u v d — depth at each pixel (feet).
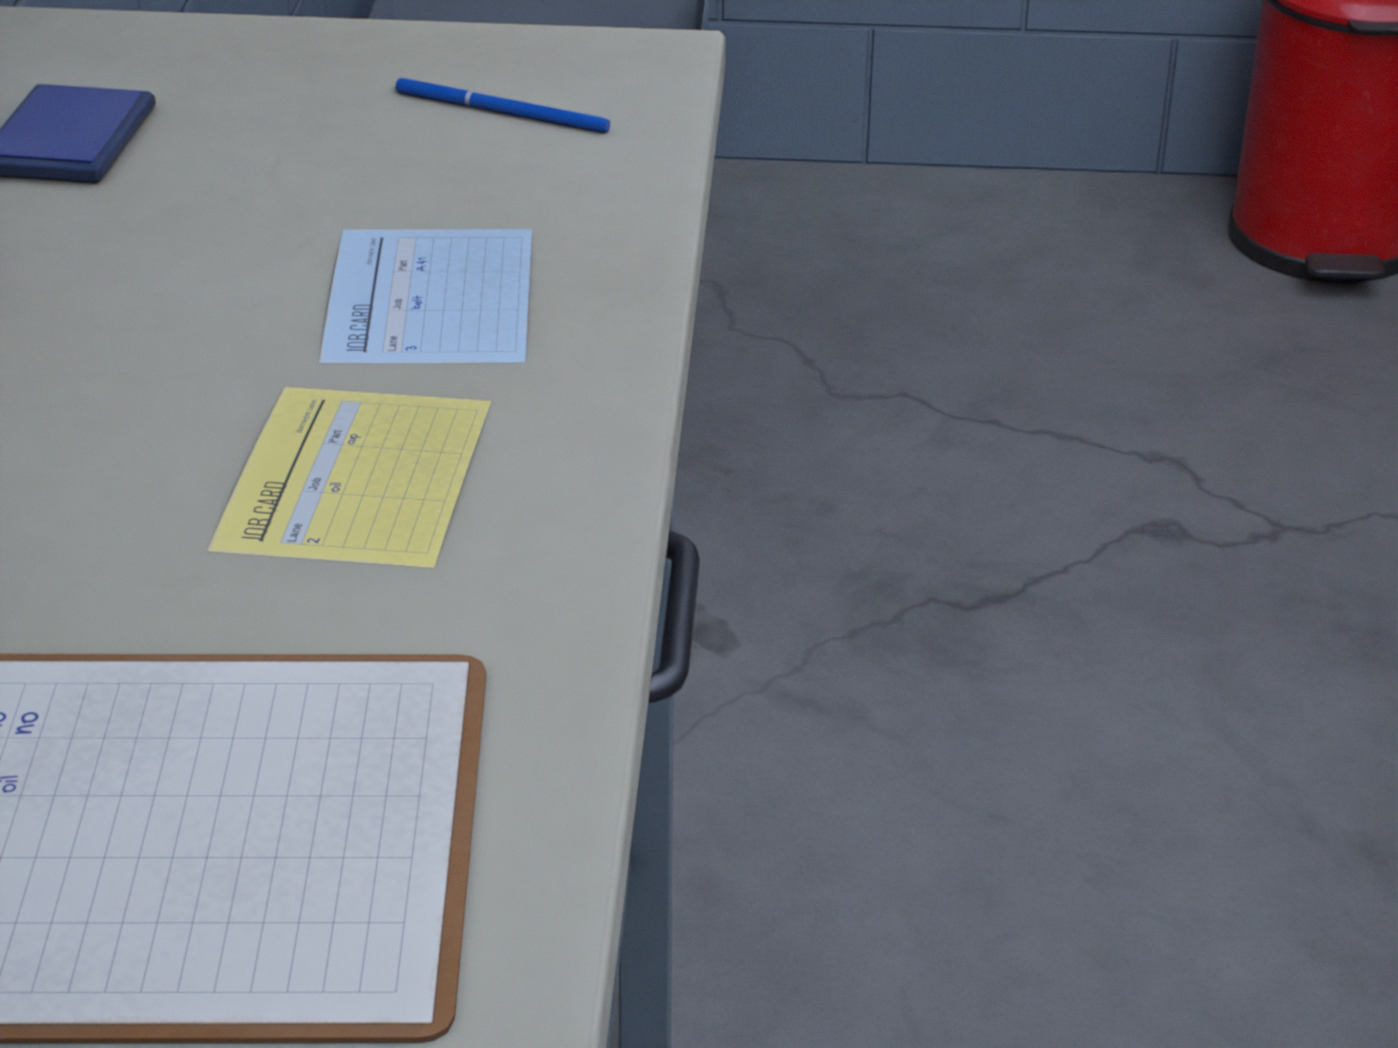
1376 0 10.418
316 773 3.474
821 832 8.047
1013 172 11.887
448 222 4.829
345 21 5.602
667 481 4.119
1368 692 8.670
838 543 9.368
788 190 11.711
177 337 4.463
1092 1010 7.417
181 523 3.989
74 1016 3.093
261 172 4.993
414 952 3.190
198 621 3.778
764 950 7.606
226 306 4.555
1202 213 11.565
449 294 4.589
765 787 8.224
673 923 7.698
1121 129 11.769
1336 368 10.444
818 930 7.680
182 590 3.842
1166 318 10.770
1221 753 8.392
